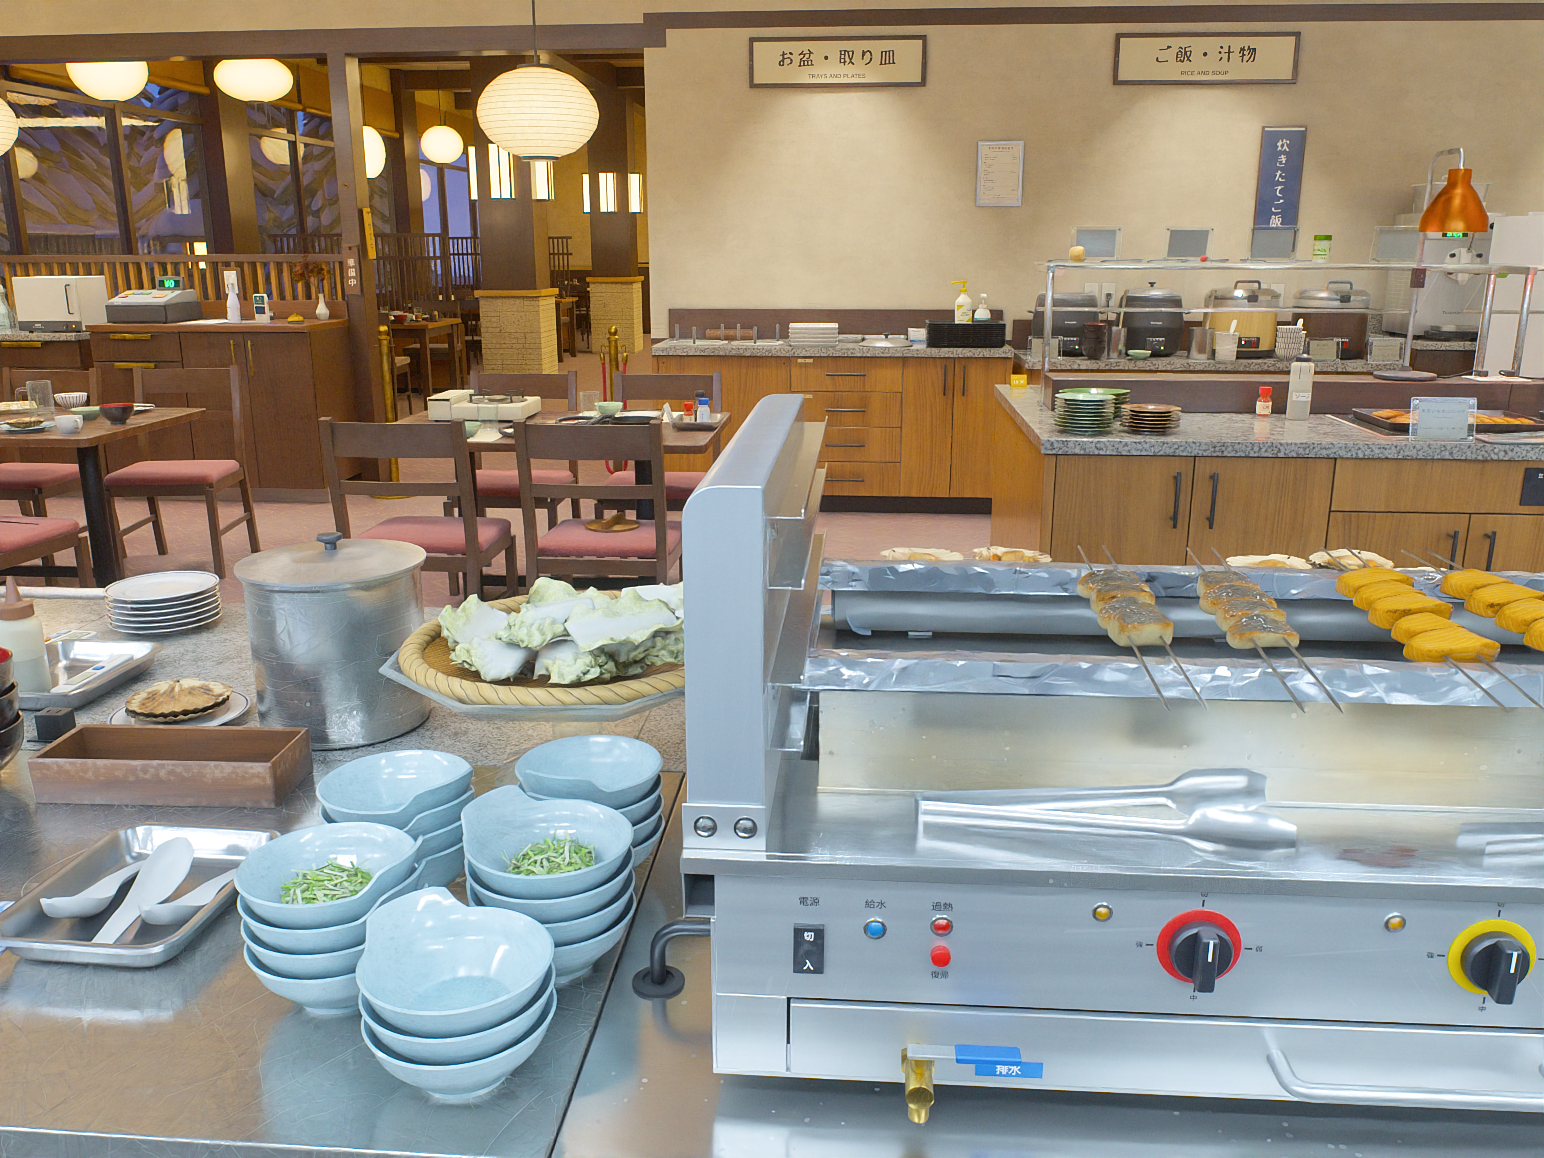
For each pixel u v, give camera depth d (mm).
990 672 872
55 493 4992
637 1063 868
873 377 6091
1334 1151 781
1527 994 766
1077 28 6133
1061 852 785
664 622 1209
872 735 920
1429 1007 773
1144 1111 819
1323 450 3161
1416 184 6015
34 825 1224
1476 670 847
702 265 6580
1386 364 5816
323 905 864
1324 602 1136
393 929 869
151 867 1095
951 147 6327
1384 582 1030
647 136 6429
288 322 6355
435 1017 776
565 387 5059
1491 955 749
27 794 1293
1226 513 3233
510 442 3994
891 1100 830
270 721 1413
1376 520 3207
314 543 1475
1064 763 910
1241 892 756
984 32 6172
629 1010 929
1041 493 3273
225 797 1261
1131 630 911
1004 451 4178
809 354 6066
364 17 6383
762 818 781
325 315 6678
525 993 806
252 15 6423
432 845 1025
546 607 1200
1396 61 6057
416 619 1451
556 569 3797
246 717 1506
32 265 6885
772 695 813
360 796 1095
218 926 1043
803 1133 799
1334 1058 783
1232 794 834
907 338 6575
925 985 797
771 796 843
